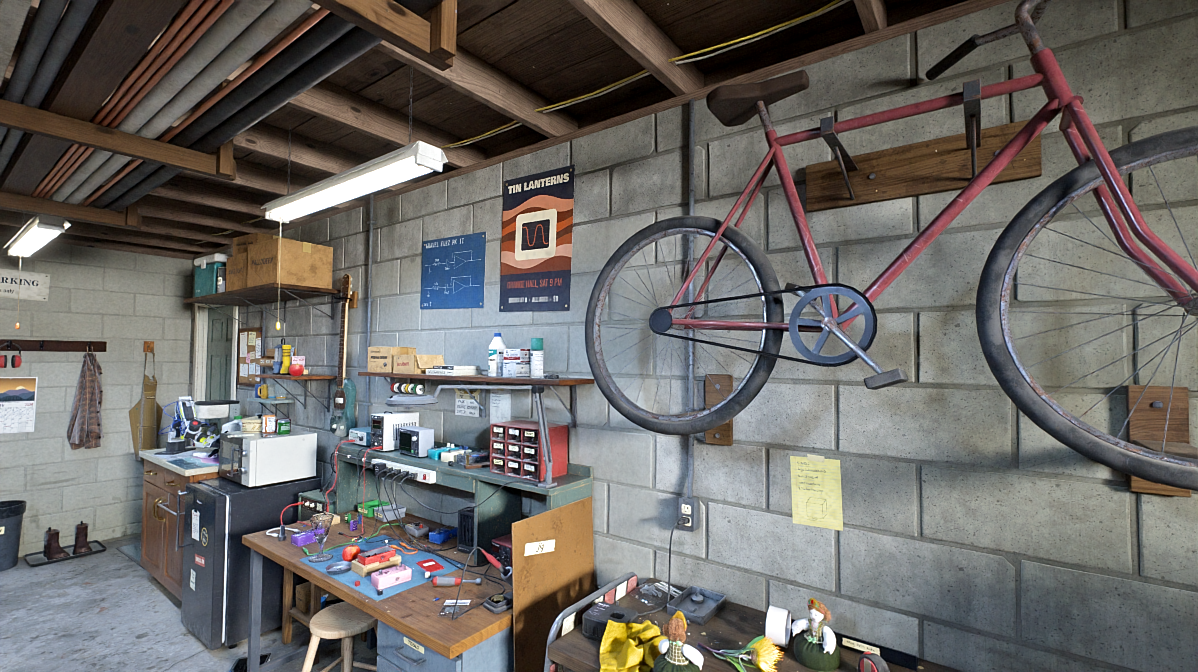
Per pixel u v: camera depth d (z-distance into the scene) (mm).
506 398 2309
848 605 1464
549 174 2197
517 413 2271
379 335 2948
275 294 3293
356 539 2145
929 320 1370
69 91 1358
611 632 1377
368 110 2161
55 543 4016
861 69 1487
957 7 1359
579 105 2211
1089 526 1175
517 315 2290
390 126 2240
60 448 4195
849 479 1473
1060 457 1207
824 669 1286
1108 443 903
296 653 2487
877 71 1462
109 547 4226
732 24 1668
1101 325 1173
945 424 1342
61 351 4193
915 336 1392
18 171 1957
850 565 1464
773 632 1381
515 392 2283
